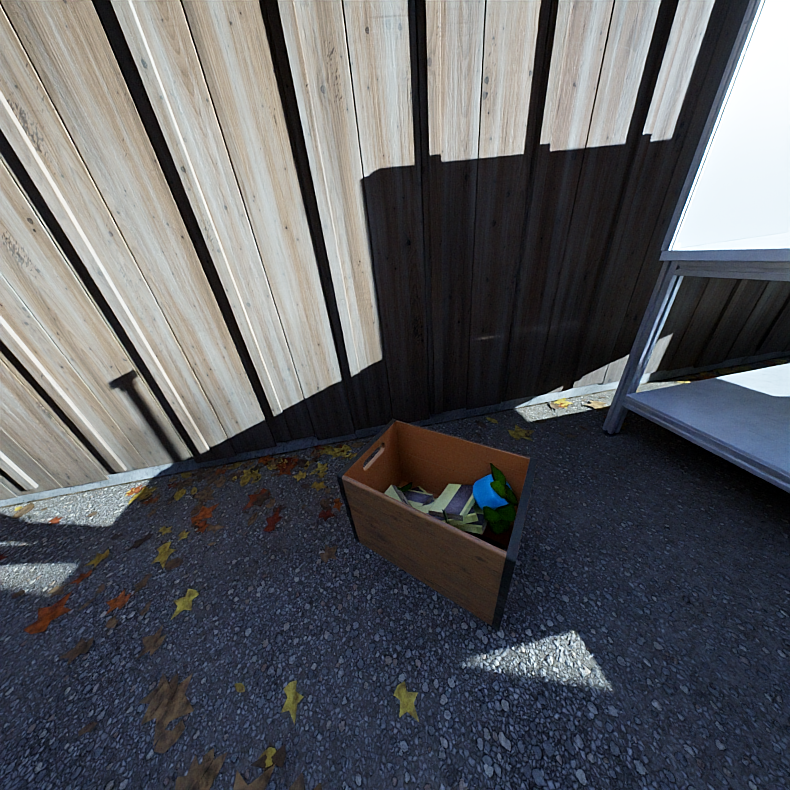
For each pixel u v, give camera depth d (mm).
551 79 836
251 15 694
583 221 1070
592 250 1132
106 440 1192
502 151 918
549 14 783
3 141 729
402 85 801
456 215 988
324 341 1135
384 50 761
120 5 646
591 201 1039
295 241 947
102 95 718
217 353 1088
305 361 1164
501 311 1198
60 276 888
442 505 782
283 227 922
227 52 717
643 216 1098
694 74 901
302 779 502
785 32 655
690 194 785
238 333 1064
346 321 1094
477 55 796
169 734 572
